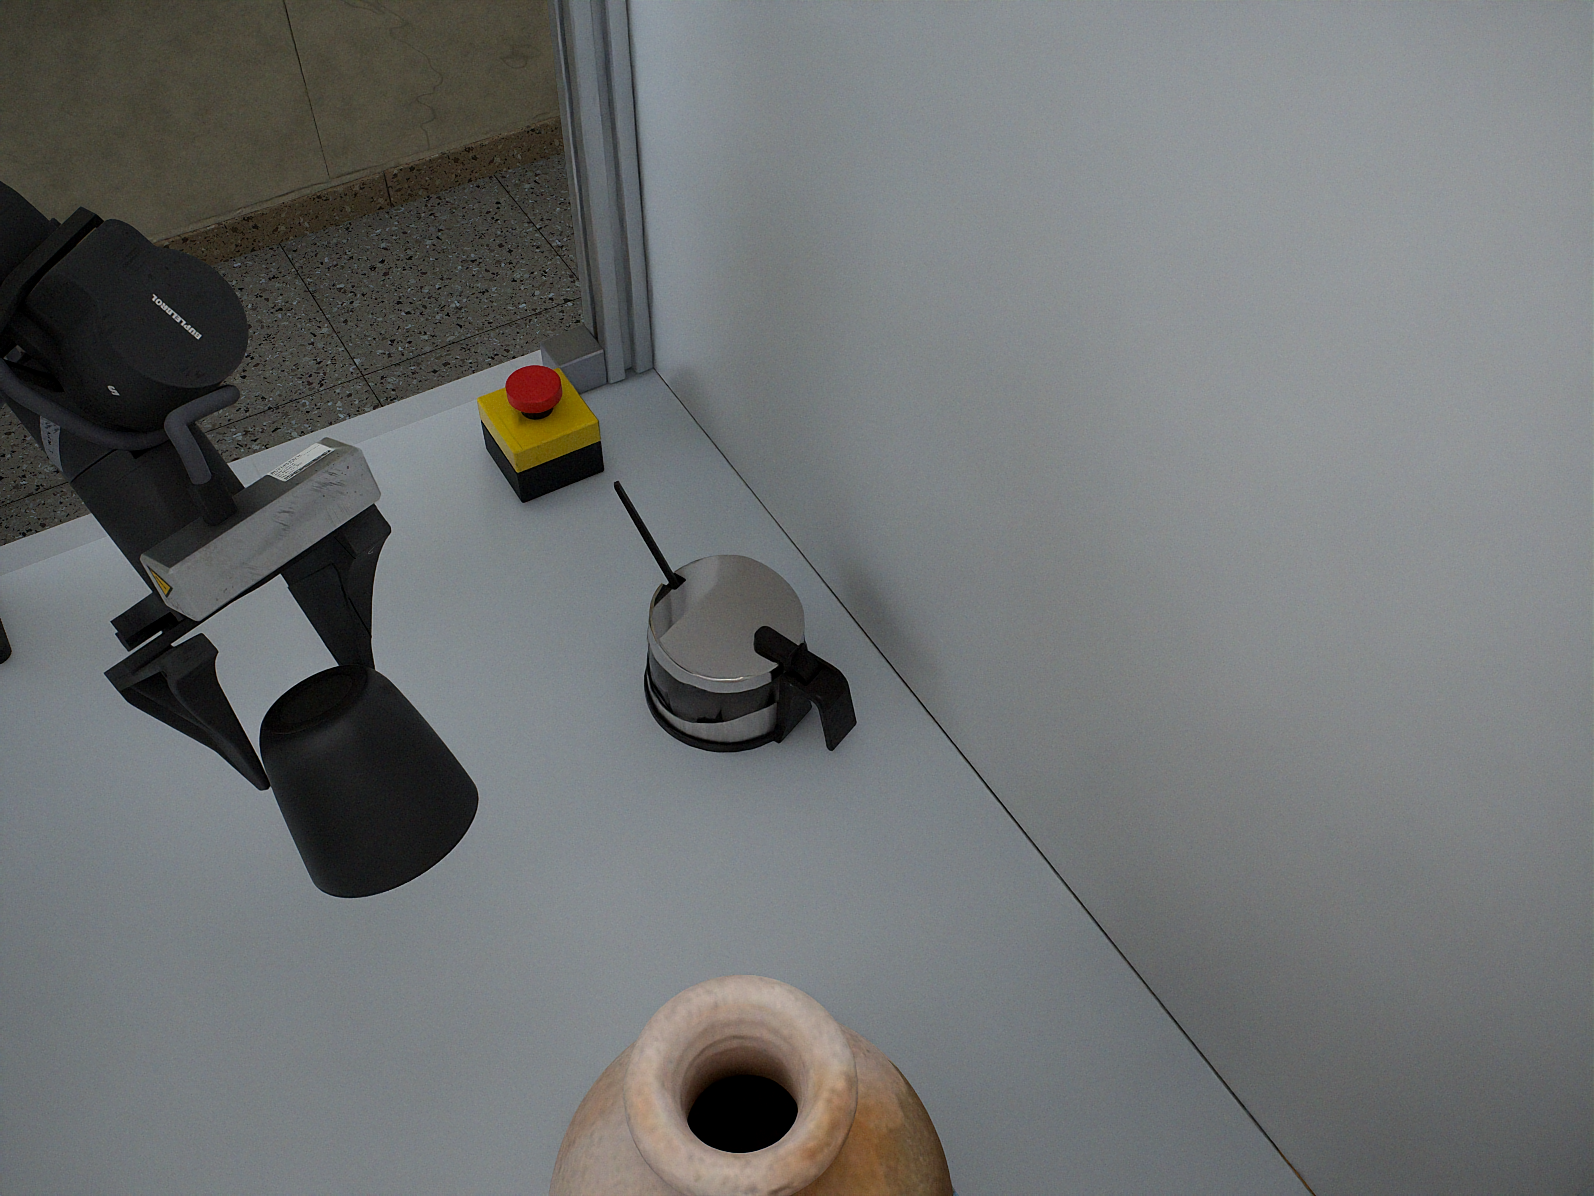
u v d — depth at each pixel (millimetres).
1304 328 569
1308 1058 773
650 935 915
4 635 1039
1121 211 636
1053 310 708
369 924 916
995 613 881
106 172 2398
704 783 984
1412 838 632
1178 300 627
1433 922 642
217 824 959
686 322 1130
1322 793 674
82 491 638
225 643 1050
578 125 1047
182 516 637
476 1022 878
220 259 2600
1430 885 634
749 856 950
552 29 1018
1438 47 470
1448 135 480
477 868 942
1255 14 530
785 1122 788
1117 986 899
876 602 1027
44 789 973
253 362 2444
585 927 917
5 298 582
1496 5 447
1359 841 665
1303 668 651
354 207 2670
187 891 928
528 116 2740
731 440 1146
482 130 2709
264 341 2477
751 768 992
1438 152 486
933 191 758
